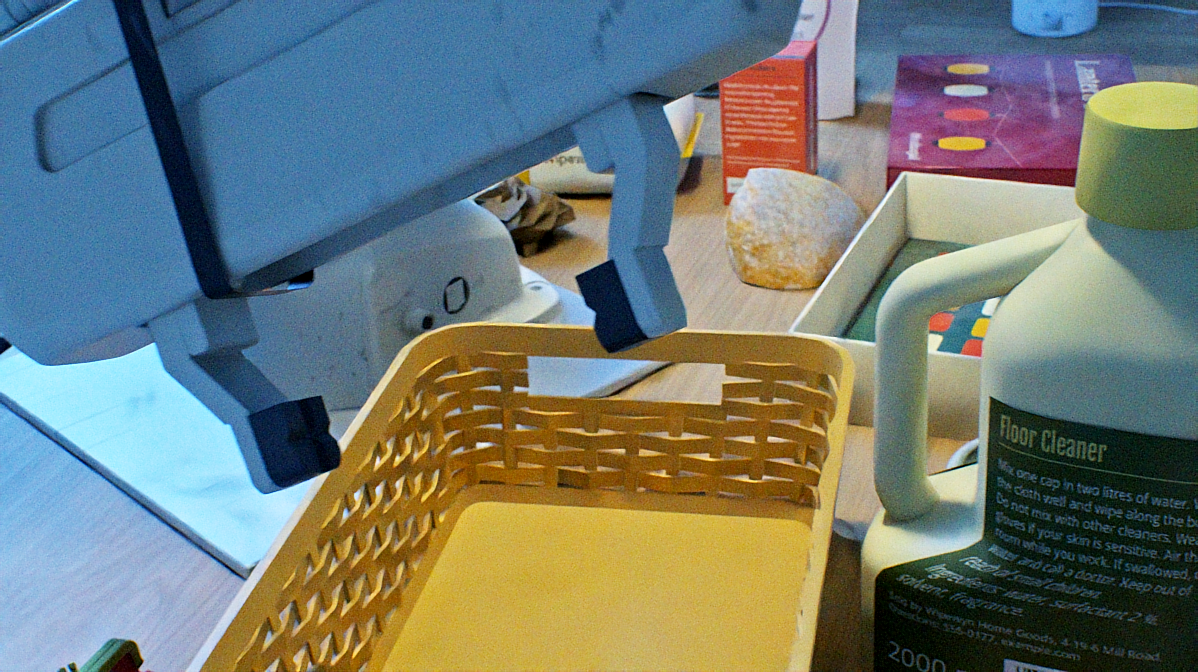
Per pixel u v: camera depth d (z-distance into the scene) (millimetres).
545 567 822
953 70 1371
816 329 969
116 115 374
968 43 3840
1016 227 1110
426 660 761
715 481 850
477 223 1020
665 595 795
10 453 965
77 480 932
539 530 852
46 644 796
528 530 852
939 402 904
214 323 379
